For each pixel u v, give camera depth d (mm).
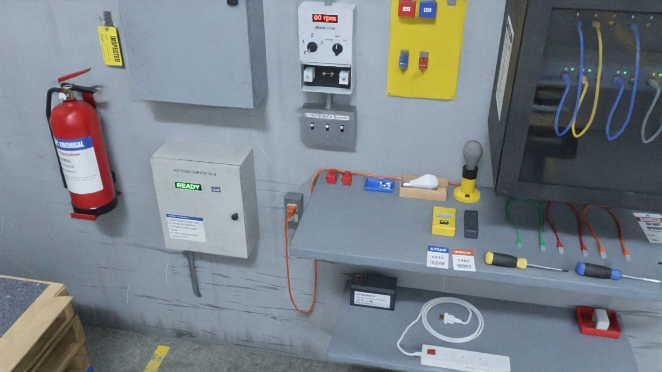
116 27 1755
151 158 1816
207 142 1904
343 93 1645
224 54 1576
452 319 1885
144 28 1583
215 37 1556
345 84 1672
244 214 1867
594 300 1925
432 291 2031
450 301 1978
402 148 1776
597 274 1398
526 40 1135
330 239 1548
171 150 1860
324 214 1651
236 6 1500
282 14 1634
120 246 2226
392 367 1759
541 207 1682
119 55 1778
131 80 1840
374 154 1805
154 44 1602
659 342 1961
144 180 2037
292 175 1905
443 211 1614
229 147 1878
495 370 1701
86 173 1866
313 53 1599
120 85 1857
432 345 1815
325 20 1544
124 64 1815
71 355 1878
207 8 1519
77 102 1811
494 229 1588
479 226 1600
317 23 1553
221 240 1932
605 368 1737
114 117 1925
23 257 2366
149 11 1555
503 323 1898
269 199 1973
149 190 2056
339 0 1582
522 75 1172
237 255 1952
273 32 1666
